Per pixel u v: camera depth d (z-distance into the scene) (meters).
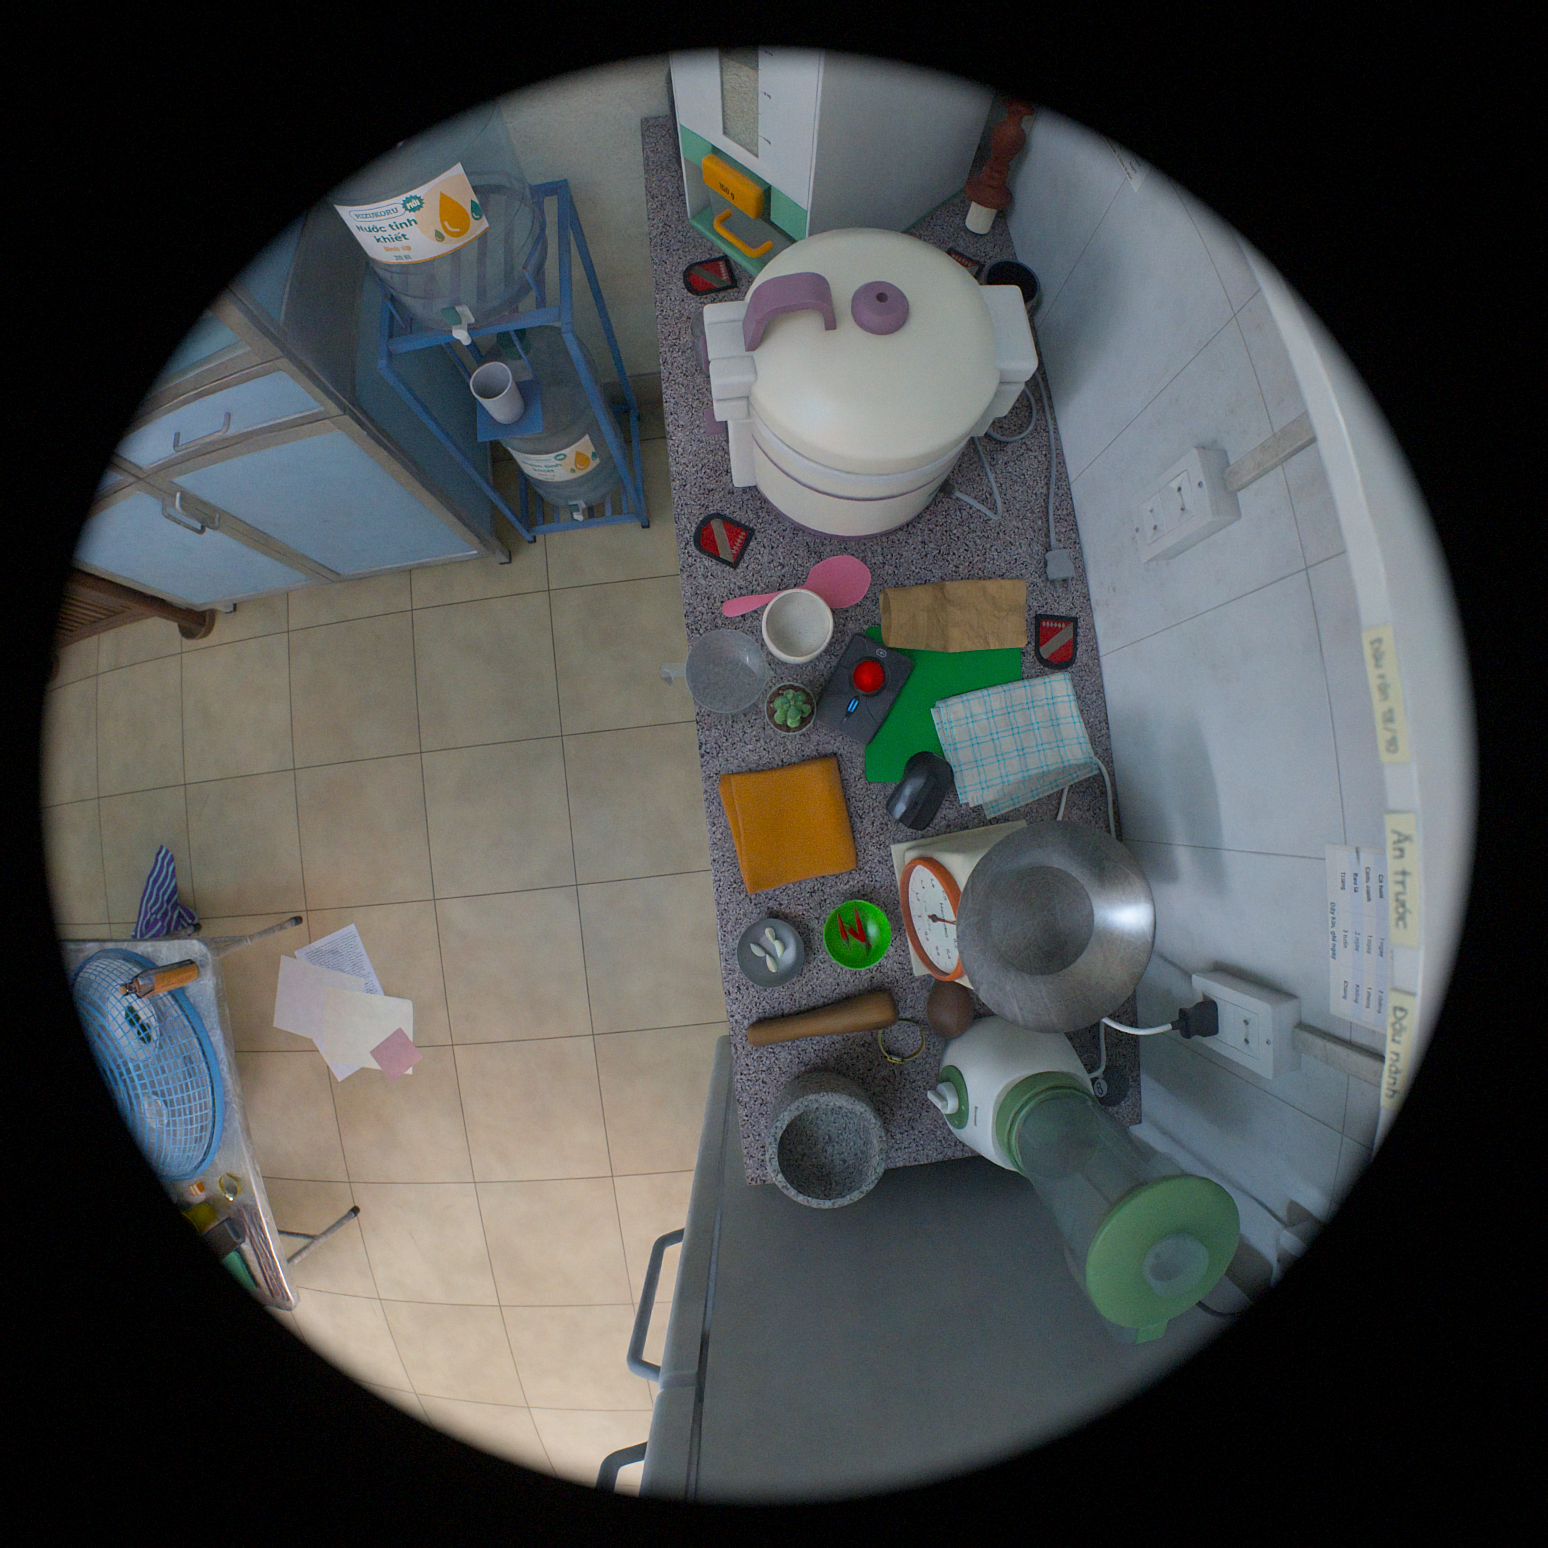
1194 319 0.543
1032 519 0.842
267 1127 1.629
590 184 1.008
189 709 1.678
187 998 1.185
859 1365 0.555
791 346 0.573
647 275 1.257
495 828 1.665
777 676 0.834
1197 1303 0.469
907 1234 0.752
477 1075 1.638
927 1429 0.462
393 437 1.093
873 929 0.811
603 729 1.675
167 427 0.831
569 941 1.653
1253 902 0.587
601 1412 1.596
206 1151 1.175
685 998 1.648
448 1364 1.600
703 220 0.848
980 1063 0.720
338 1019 1.641
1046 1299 0.601
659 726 1.676
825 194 0.661
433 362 1.269
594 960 1.651
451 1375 1.598
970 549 0.841
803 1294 0.668
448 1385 1.596
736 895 0.822
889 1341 0.582
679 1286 0.704
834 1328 0.610
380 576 1.692
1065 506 0.843
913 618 0.805
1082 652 0.835
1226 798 0.617
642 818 1.666
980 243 0.860
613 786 1.669
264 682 1.681
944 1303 0.624
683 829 1.665
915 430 0.585
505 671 1.681
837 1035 0.815
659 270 0.858
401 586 1.691
